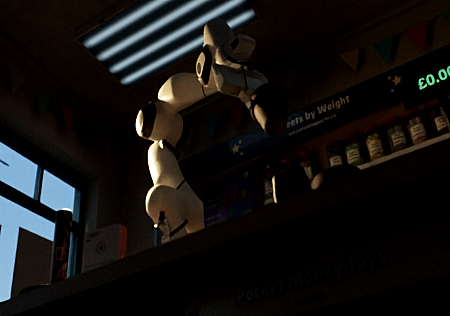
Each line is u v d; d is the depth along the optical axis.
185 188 1.611
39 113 3.244
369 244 0.868
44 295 1.032
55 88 3.472
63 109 3.396
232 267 0.957
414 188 0.755
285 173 1.070
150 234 3.604
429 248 0.814
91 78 3.564
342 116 2.966
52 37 3.208
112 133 3.984
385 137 2.941
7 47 3.116
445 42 2.994
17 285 2.893
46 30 3.155
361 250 0.871
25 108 3.131
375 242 0.864
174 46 3.284
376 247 0.860
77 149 3.526
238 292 0.963
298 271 0.917
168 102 1.636
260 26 3.323
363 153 2.973
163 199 1.473
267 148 3.159
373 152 2.799
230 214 0.907
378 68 3.164
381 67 3.155
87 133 3.604
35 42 3.228
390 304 0.812
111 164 3.886
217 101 3.783
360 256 0.868
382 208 0.804
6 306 1.079
